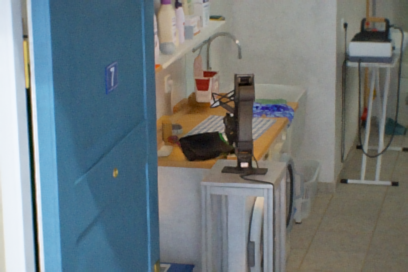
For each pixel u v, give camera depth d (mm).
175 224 5385
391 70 9560
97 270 2890
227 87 7121
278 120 6033
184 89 6606
